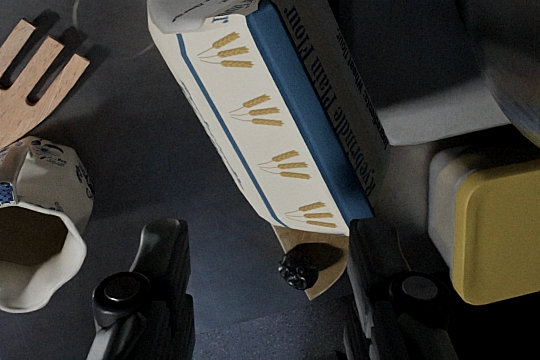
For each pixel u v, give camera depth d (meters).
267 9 0.216
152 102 0.430
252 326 1.659
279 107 0.238
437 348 0.123
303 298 0.520
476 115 0.437
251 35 0.219
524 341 1.928
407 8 0.396
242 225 0.482
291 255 0.452
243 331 1.658
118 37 0.409
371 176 0.272
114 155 0.437
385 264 0.147
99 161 0.436
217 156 0.456
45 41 0.385
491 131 0.506
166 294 0.145
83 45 0.406
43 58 0.391
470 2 0.315
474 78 0.426
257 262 0.497
